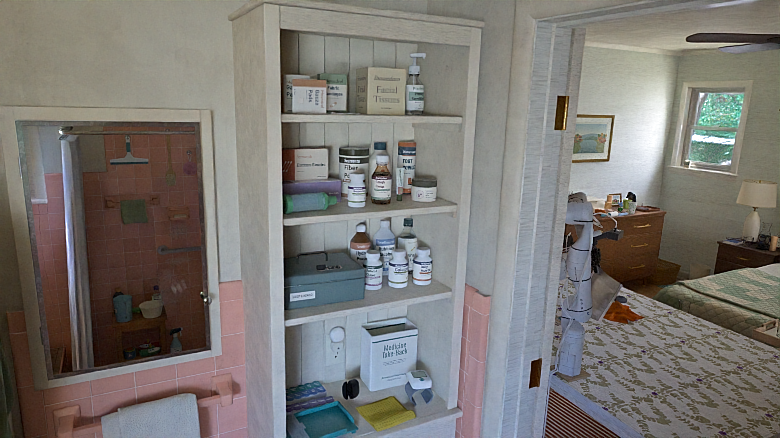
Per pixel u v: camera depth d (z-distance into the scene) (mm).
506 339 1458
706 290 3599
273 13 1148
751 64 4953
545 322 1512
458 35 1381
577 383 2145
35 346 1346
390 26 1285
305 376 1729
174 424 1450
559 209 1440
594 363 2317
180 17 1366
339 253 1615
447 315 1639
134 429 1401
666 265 5703
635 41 4804
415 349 1769
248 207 1421
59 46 1257
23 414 1369
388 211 1415
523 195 1368
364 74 1423
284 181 1449
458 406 1676
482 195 1514
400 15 1276
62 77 1272
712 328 2729
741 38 2611
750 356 2428
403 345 1746
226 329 1582
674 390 2114
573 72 1359
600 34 4415
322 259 1549
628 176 5571
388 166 1644
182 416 1459
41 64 1247
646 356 2398
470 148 1477
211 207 1482
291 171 1465
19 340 1329
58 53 1259
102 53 1301
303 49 1501
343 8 1206
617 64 5143
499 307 1451
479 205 1530
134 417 1407
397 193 1547
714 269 4977
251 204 1387
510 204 1381
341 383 1777
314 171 1492
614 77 5161
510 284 1422
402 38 1307
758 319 3137
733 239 4885
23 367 1346
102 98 1321
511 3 1345
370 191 1640
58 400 1401
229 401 1537
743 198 4805
